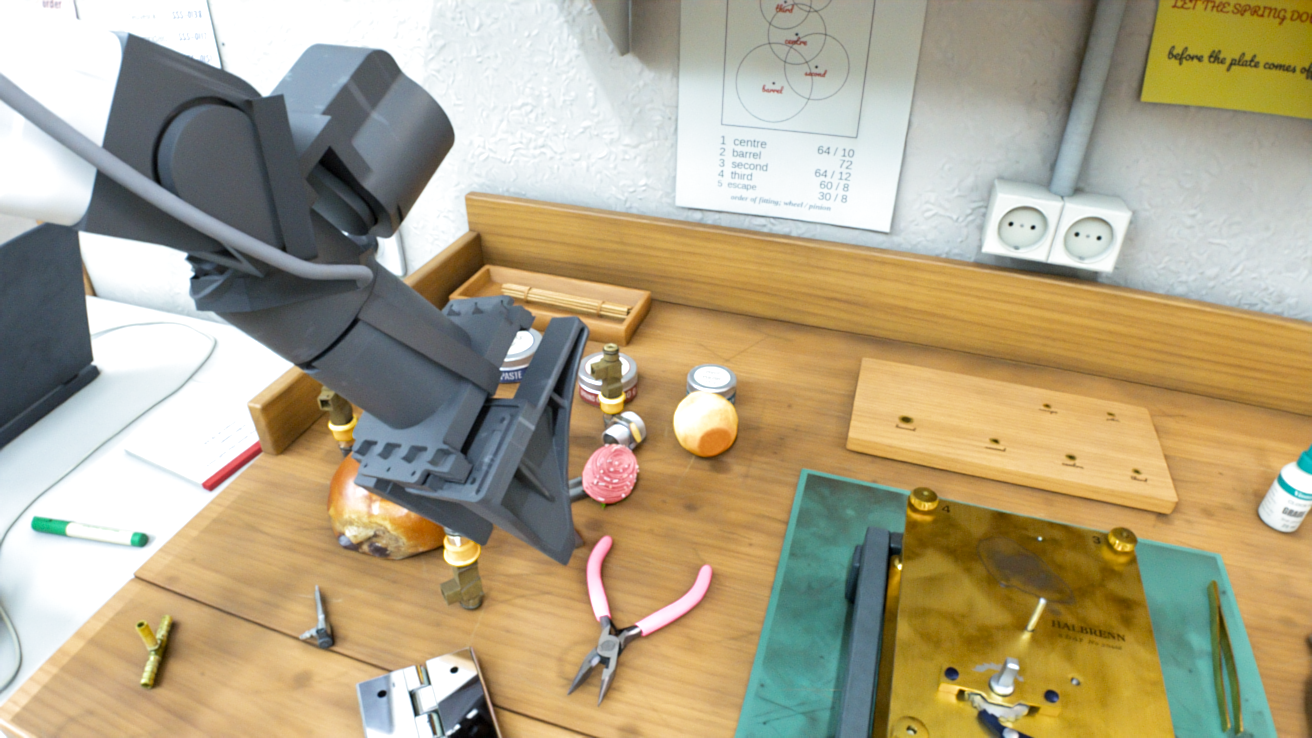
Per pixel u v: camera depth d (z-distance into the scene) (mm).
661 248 777
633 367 659
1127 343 683
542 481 366
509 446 326
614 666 435
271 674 431
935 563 376
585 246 803
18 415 844
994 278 691
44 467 806
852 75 656
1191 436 636
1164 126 600
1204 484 584
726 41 672
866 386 661
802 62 663
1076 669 324
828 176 709
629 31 694
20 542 711
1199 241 639
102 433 859
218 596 476
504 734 407
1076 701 311
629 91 725
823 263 733
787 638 461
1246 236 623
